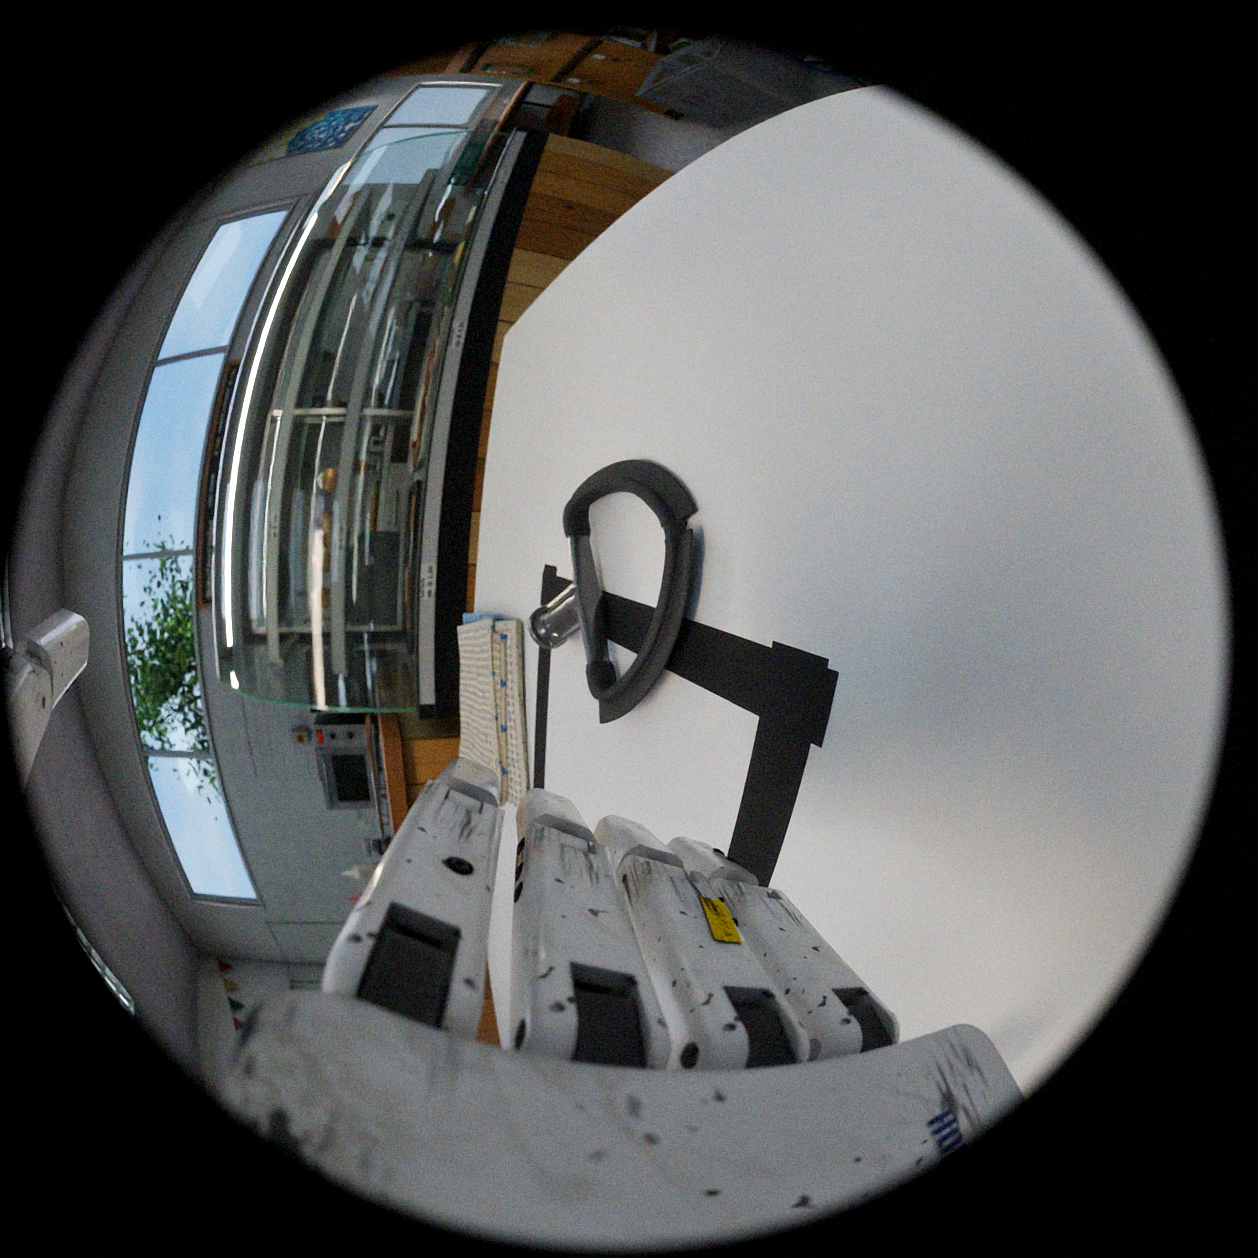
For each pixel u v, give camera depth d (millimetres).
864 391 122
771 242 141
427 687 814
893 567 121
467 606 827
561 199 692
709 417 190
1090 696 67
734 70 488
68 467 1232
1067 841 66
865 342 117
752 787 173
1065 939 55
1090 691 67
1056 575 76
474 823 67
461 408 737
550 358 359
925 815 109
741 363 169
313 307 758
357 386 801
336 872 3205
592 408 288
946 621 106
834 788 140
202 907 2500
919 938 102
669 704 222
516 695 402
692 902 69
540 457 372
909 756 116
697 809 203
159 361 1650
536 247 708
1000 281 65
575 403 312
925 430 105
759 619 171
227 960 2578
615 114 1769
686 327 198
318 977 3000
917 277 91
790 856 154
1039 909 68
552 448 348
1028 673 84
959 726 102
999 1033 60
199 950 2428
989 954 78
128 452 1738
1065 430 65
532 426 392
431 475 740
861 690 132
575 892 60
